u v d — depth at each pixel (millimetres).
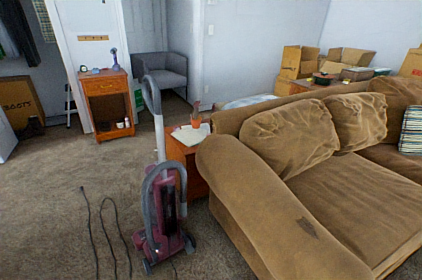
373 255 894
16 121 2620
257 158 1066
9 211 1634
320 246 753
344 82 2008
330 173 1342
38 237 1447
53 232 1485
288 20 3308
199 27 2705
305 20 3464
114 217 1595
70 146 2408
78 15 2108
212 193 1461
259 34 3182
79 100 2452
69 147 2389
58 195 1775
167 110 3316
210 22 2757
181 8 3113
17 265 1292
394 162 1507
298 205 894
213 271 1277
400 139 1593
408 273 1294
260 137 1150
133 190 1839
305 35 3612
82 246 1395
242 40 3095
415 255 1389
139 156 2269
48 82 2858
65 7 2044
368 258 884
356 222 1021
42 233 1472
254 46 3238
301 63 3229
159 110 816
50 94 2930
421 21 2678
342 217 1043
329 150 1294
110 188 1853
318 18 3572
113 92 2237
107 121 2574
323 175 1324
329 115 1324
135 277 1243
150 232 1054
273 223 846
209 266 1300
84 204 1697
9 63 2597
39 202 1708
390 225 1014
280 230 824
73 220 1568
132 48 3628
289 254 771
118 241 1436
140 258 1334
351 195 1182
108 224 1541
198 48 2842
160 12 3572
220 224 1455
